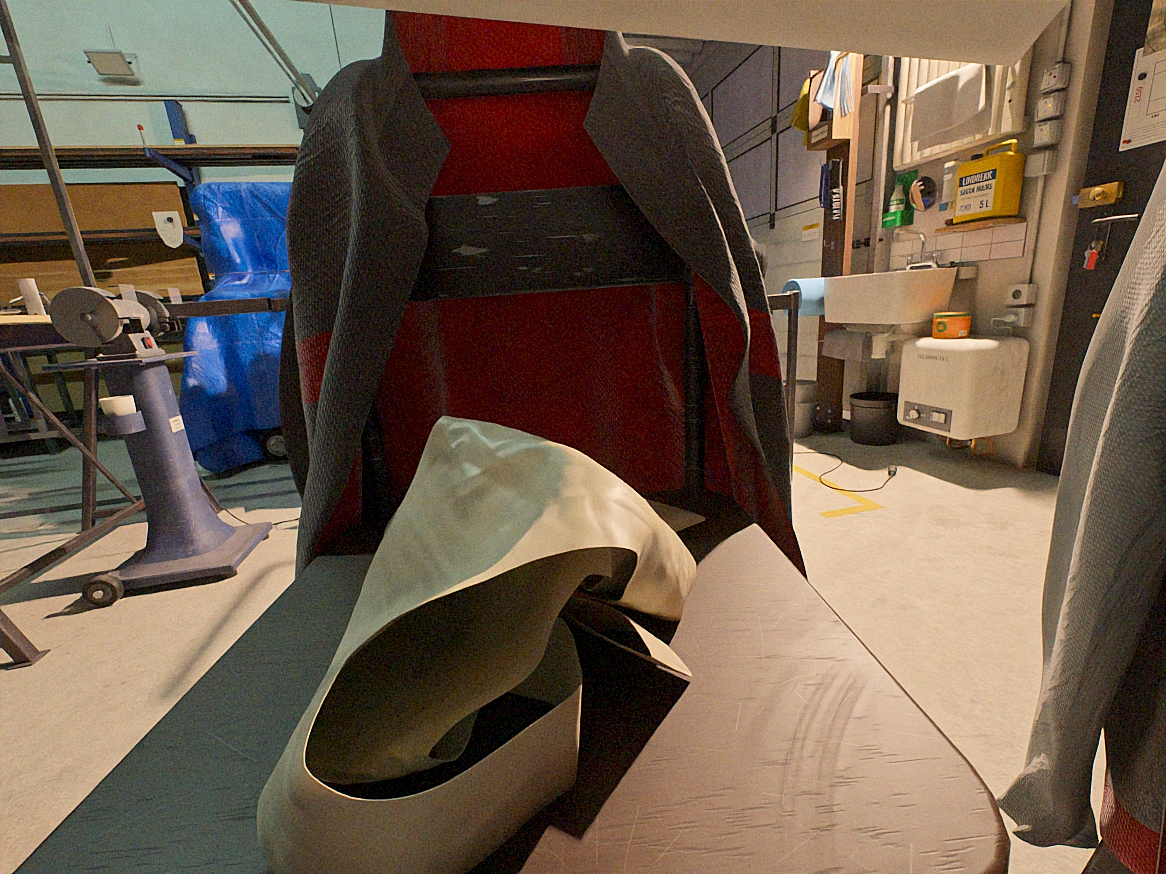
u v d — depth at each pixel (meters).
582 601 0.219
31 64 3.985
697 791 0.168
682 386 0.451
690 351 0.432
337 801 0.125
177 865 0.157
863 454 2.495
